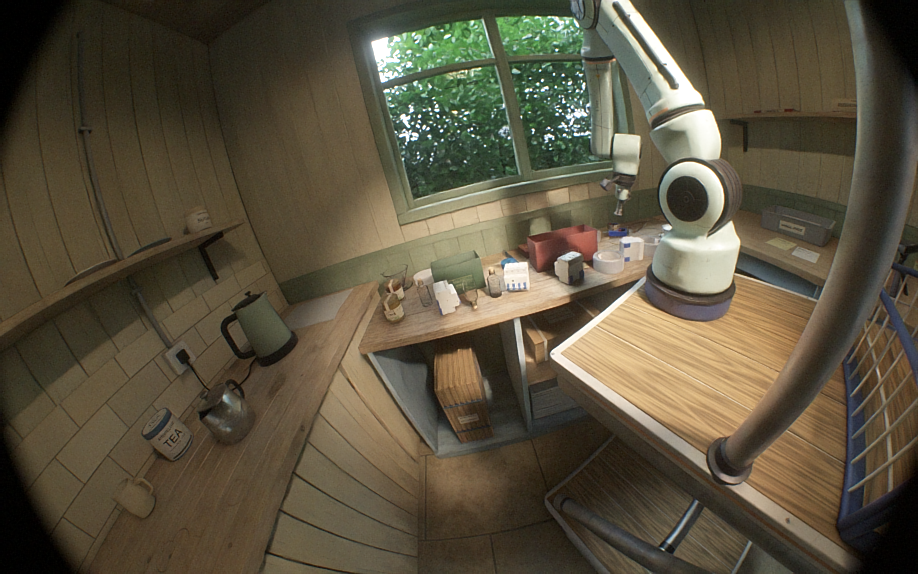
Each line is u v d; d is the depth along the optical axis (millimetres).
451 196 1063
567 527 530
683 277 275
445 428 1138
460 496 828
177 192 493
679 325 280
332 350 621
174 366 388
